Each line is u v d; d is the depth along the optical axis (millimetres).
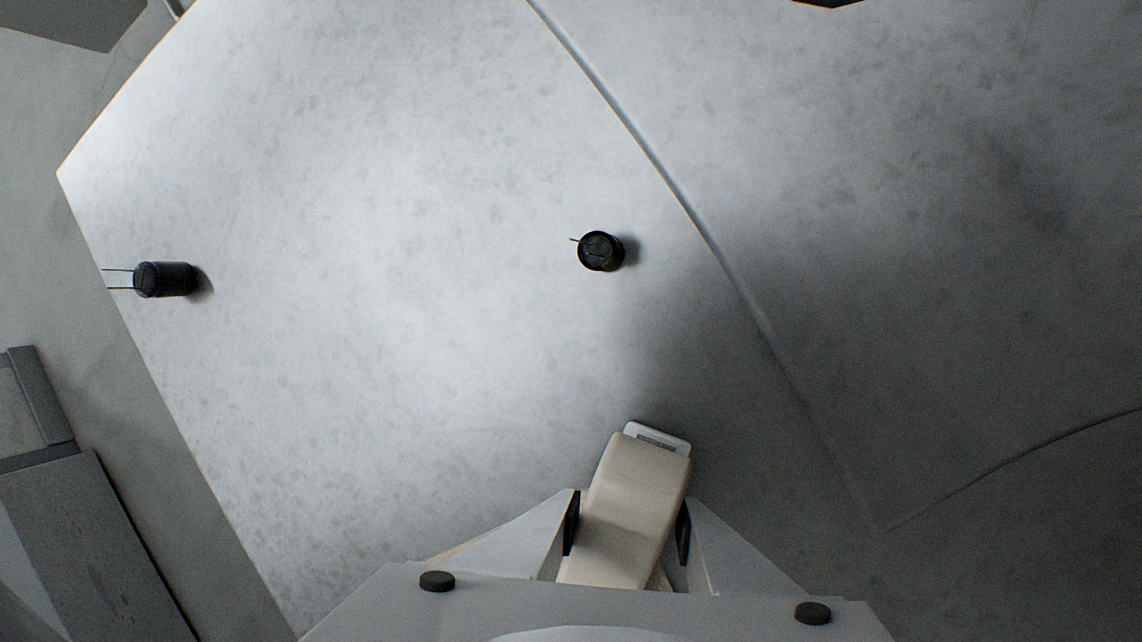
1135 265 146
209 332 304
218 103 287
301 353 284
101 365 1575
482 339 249
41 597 1281
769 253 192
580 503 237
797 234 187
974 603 181
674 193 205
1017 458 164
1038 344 157
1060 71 148
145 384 1514
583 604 104
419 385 262
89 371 1598
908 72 164
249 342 295
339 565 289
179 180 302
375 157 258
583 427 237
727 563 144
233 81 282
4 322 1746
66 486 1482
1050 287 154
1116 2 143
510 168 236
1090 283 150
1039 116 150
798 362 192
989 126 156
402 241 258
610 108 218
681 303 217
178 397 317
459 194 245
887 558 193
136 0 858
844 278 182
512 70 230
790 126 183
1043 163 151
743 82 187
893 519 182
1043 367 157
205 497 1476
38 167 1611
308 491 291
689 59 193
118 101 314
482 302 247
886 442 181
